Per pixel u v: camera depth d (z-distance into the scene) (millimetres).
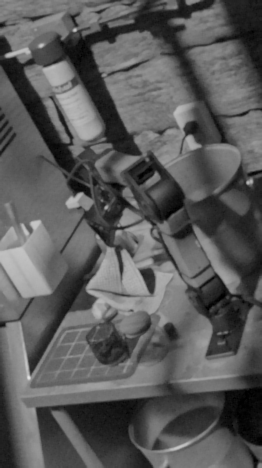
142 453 3012
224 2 2490
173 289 2631
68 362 2572
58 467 2678
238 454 2724
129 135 2835
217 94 2659
